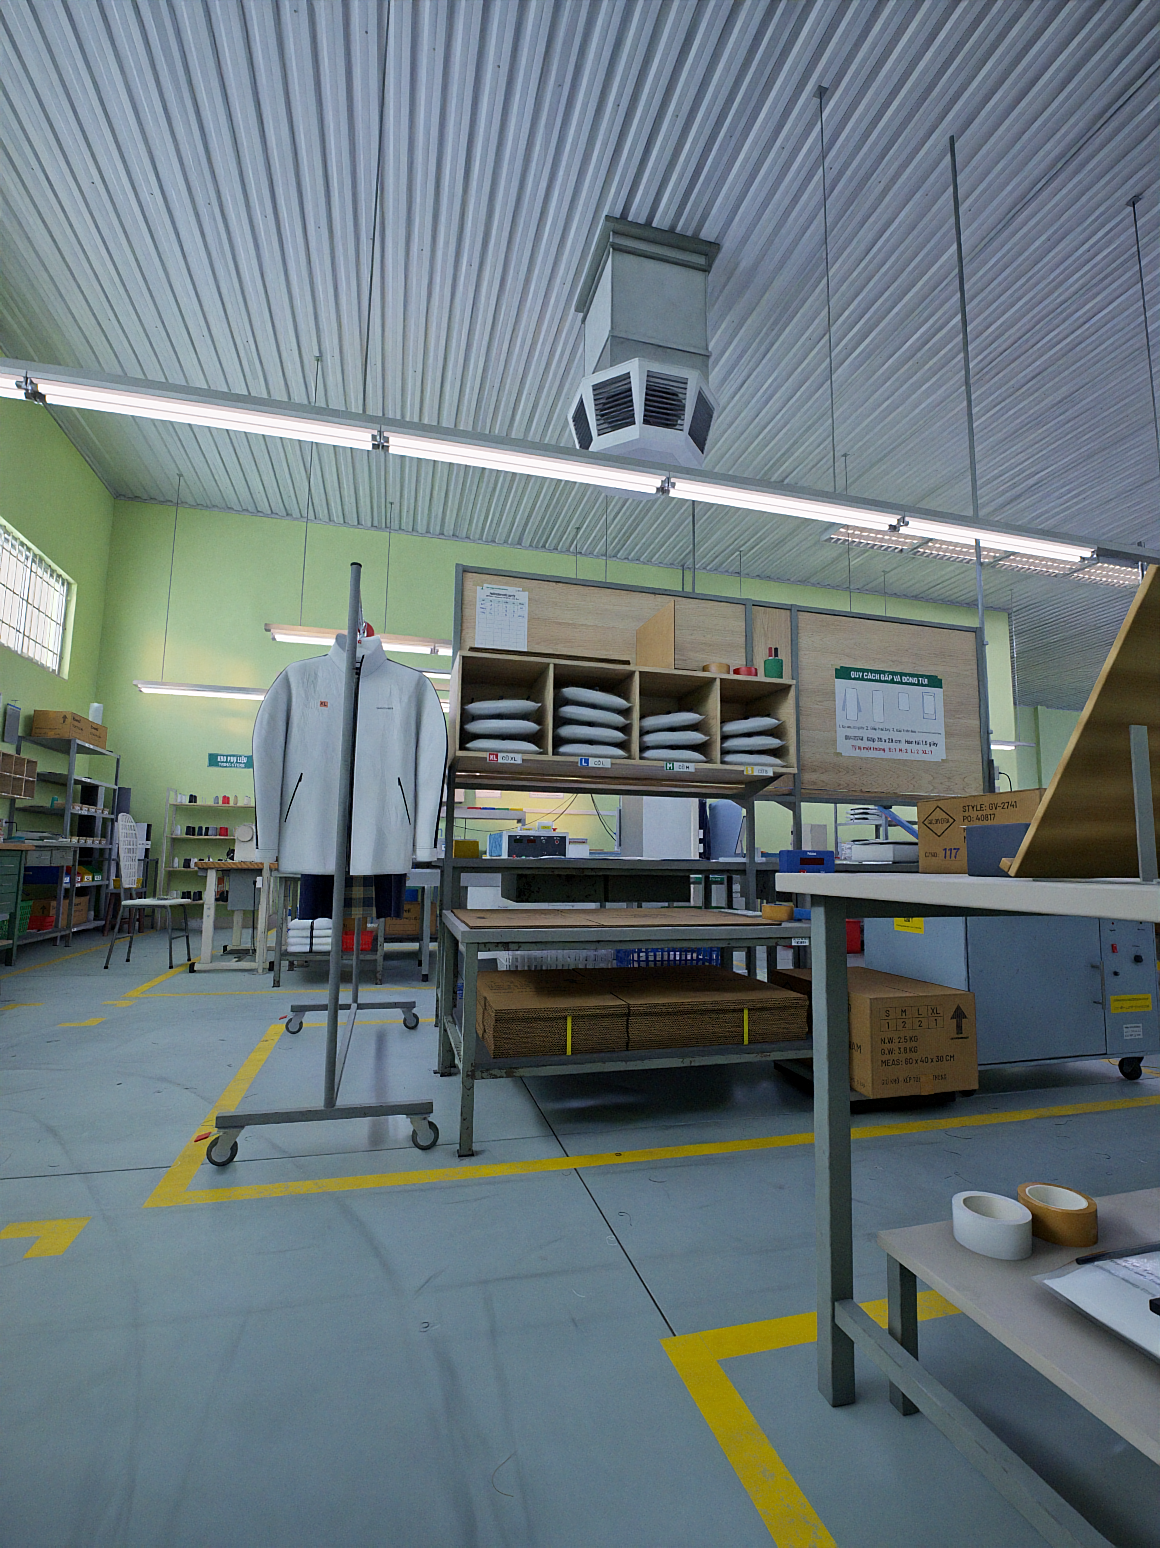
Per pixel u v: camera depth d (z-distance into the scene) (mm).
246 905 4987
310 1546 807
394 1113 1933
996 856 1005
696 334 4568
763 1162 1899
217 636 8116
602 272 4653
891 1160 1918
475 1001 1962
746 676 2734
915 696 3409
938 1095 2336
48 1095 2319
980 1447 781
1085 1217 1036
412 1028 3331
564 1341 1175
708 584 9843
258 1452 938
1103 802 743
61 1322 1190
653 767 2648
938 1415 843
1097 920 2585
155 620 7962
